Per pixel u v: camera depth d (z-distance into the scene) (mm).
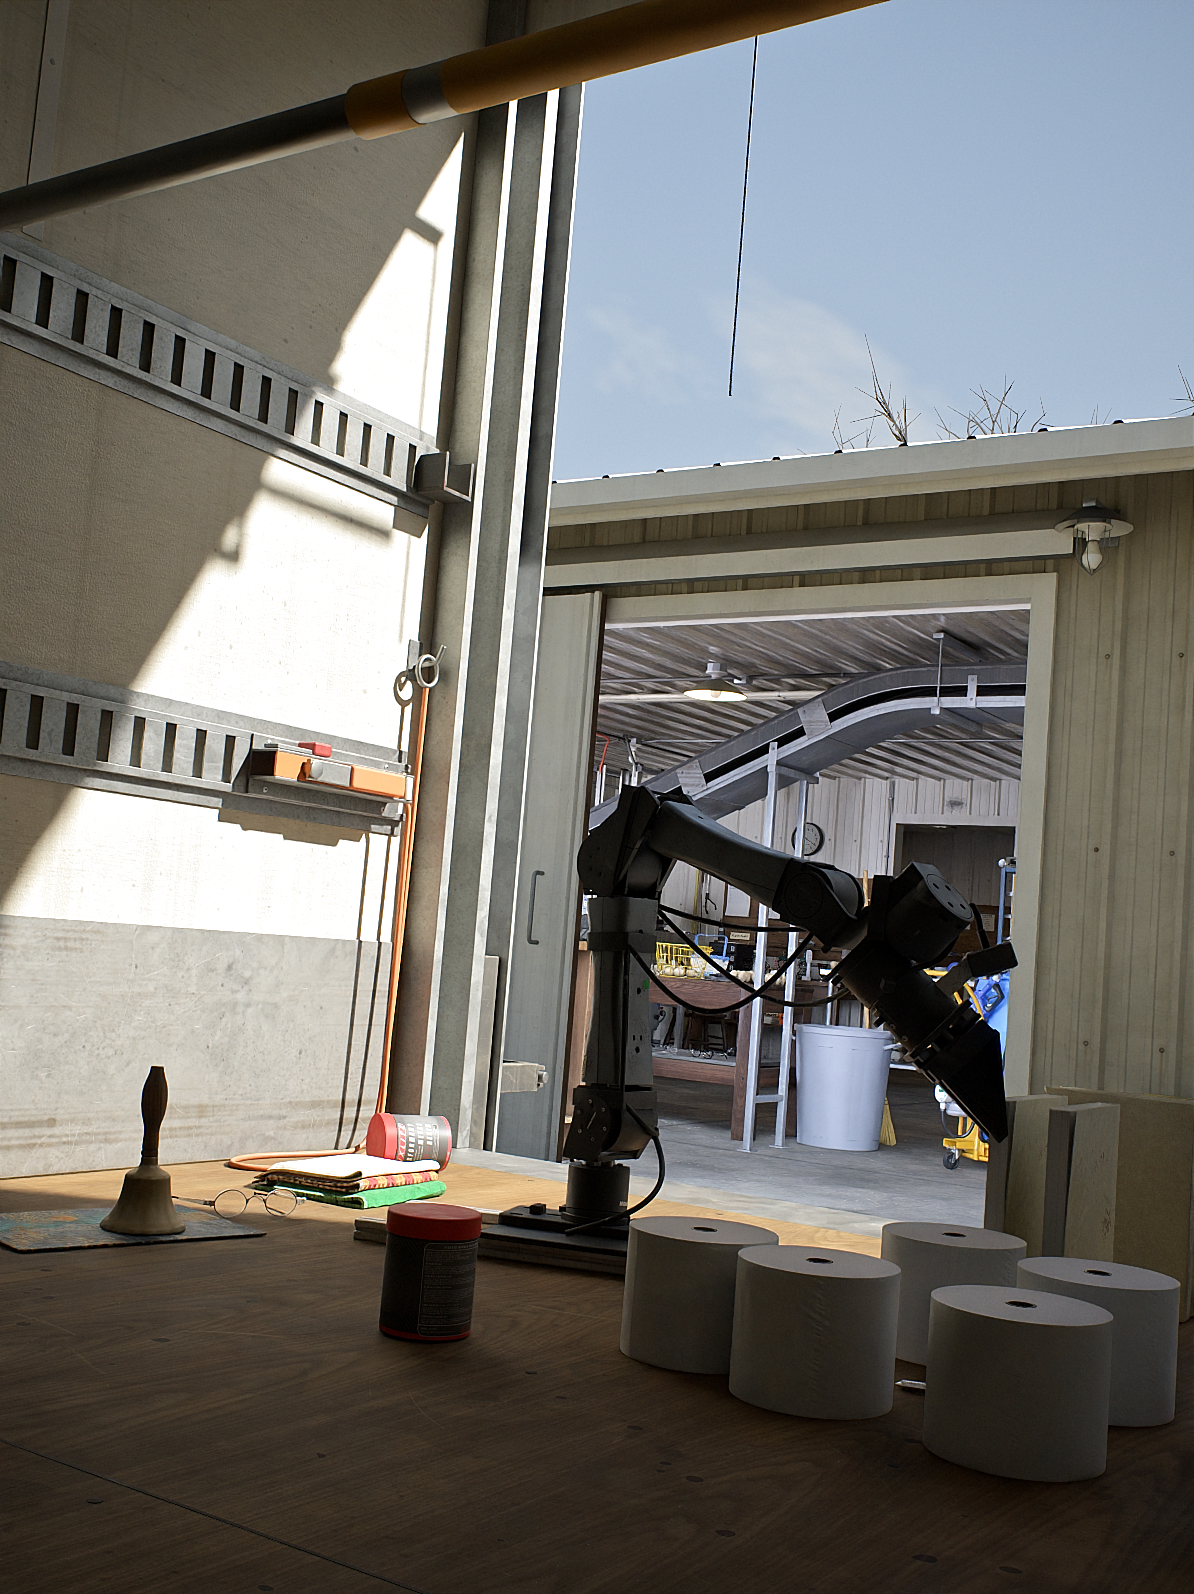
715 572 5935
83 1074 1968
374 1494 930
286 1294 1414
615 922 1698
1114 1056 5102
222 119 2133
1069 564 5368
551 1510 928
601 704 10660
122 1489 906
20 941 1890
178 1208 1768
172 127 2063
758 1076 8143
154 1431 1012
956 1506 992
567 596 6343
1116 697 5213
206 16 2107
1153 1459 1126
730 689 8494
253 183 2181
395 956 2366
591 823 8344
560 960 6139
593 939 1712
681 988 8346
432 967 2428
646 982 1716
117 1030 2010
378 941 2411
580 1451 1040
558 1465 1009
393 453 2406
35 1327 1237
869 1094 8046
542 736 6327
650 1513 936
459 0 2537
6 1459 939
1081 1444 1065
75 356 1941
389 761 2409
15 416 1877
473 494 2494
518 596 2685
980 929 1516
